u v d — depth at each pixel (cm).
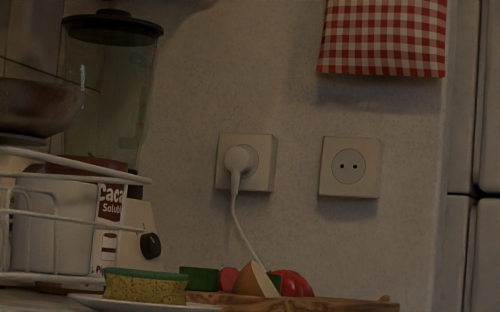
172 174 191.6
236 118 188.9
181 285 95.8
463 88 186.3
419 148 178.3
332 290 180.4
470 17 187.2
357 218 180.3
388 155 179.8
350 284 179.5
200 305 103.2
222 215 187.9
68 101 143.7
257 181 182.7
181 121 192.1
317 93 184.8
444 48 173.4
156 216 191.8
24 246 118.9
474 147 185.9
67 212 119.0
